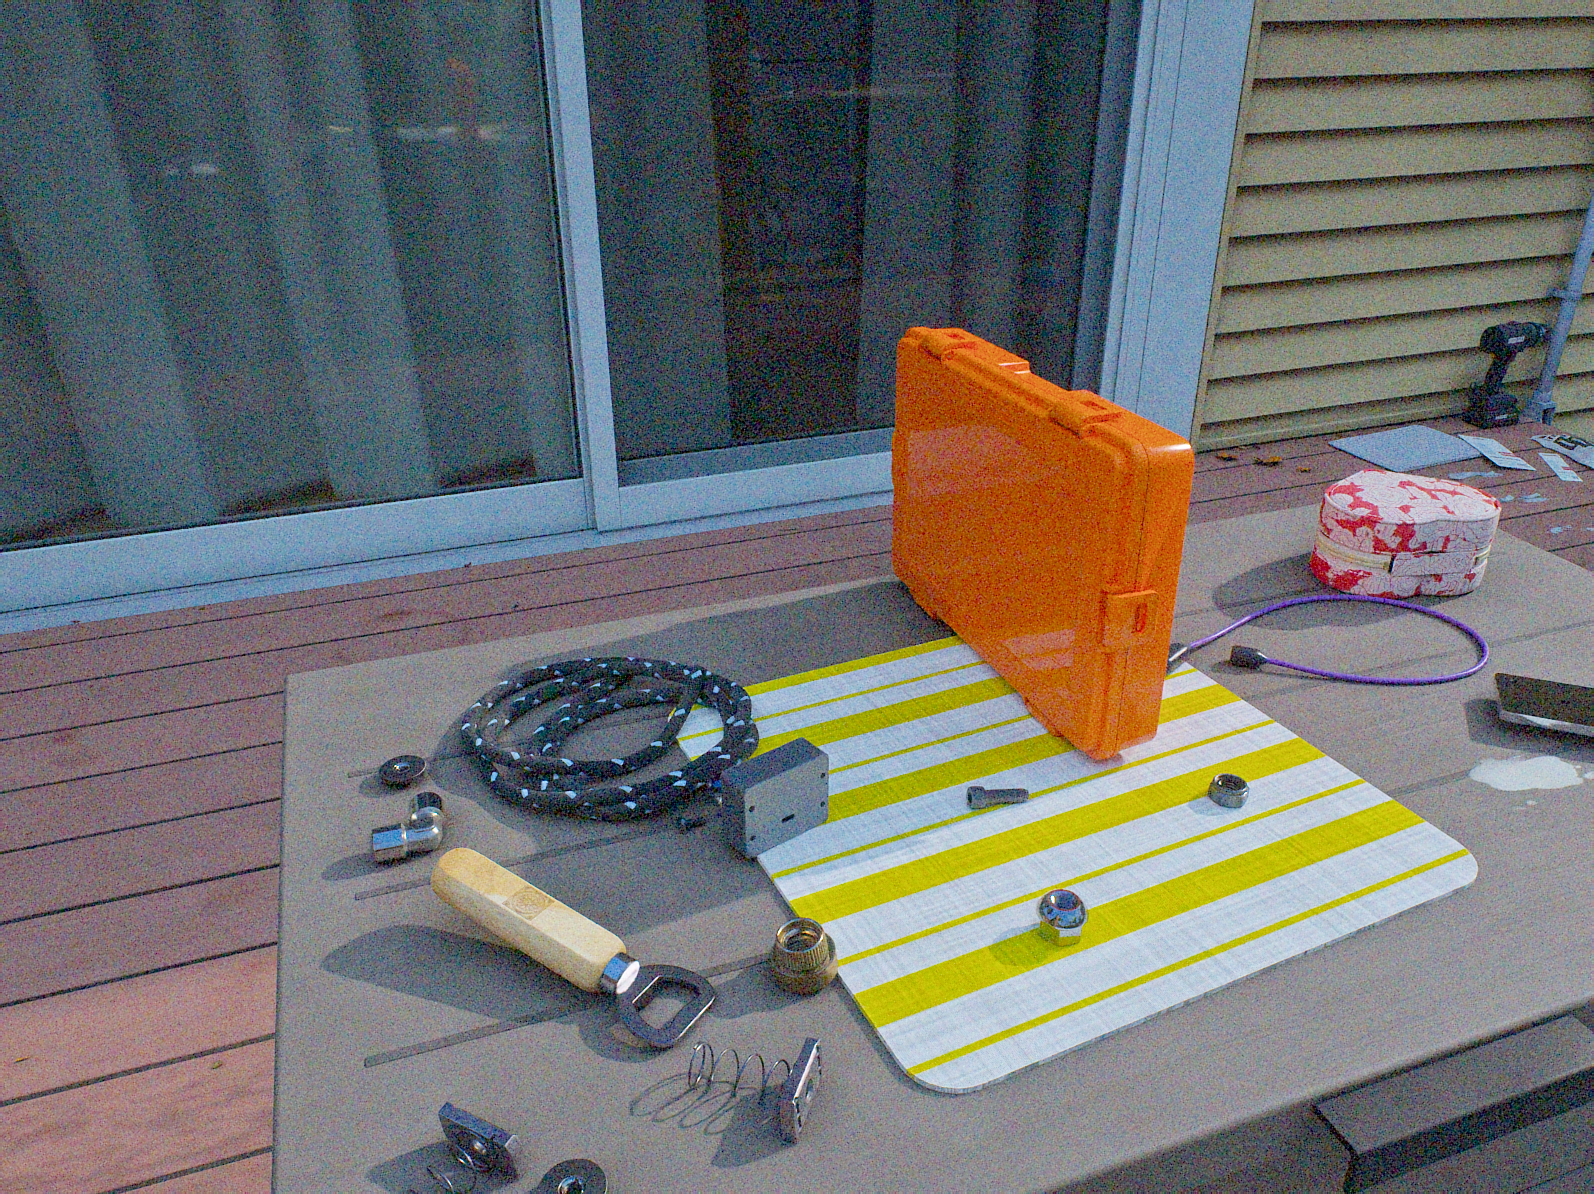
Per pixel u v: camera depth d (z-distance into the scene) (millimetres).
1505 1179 610
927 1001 534
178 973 1320
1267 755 702
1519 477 2617
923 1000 534
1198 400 2681
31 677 1880
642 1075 502
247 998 1287
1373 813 653
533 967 557
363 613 2067
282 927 581
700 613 867
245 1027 1251
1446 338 2879
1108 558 627
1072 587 664
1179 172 2425
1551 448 2767
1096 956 558
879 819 649
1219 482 2595
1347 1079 500
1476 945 568
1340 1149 539
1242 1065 506
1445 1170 583
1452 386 2948
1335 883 602
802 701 755
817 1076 493
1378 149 2588
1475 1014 530
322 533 2181
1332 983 547
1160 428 634
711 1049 501
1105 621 639
